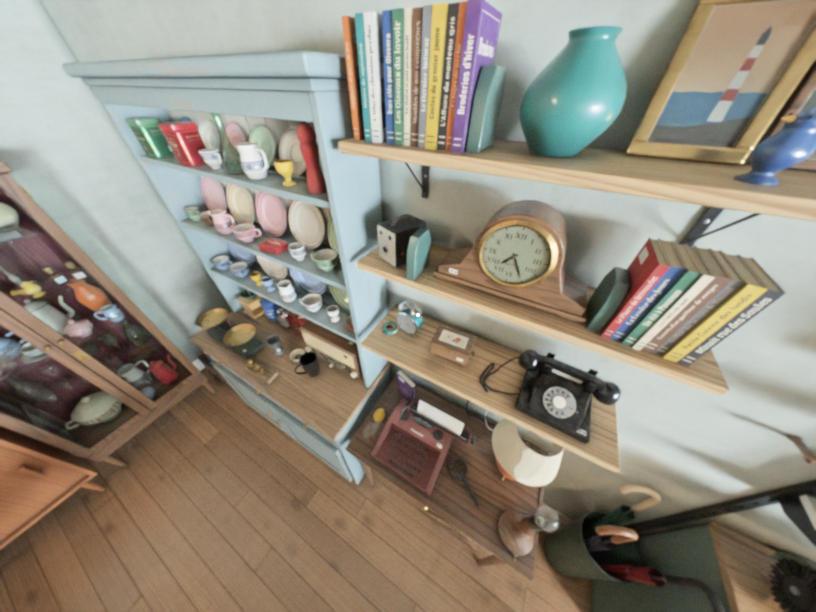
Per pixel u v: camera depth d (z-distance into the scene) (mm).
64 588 1301
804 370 534
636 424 831
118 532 1464
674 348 459
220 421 1946
